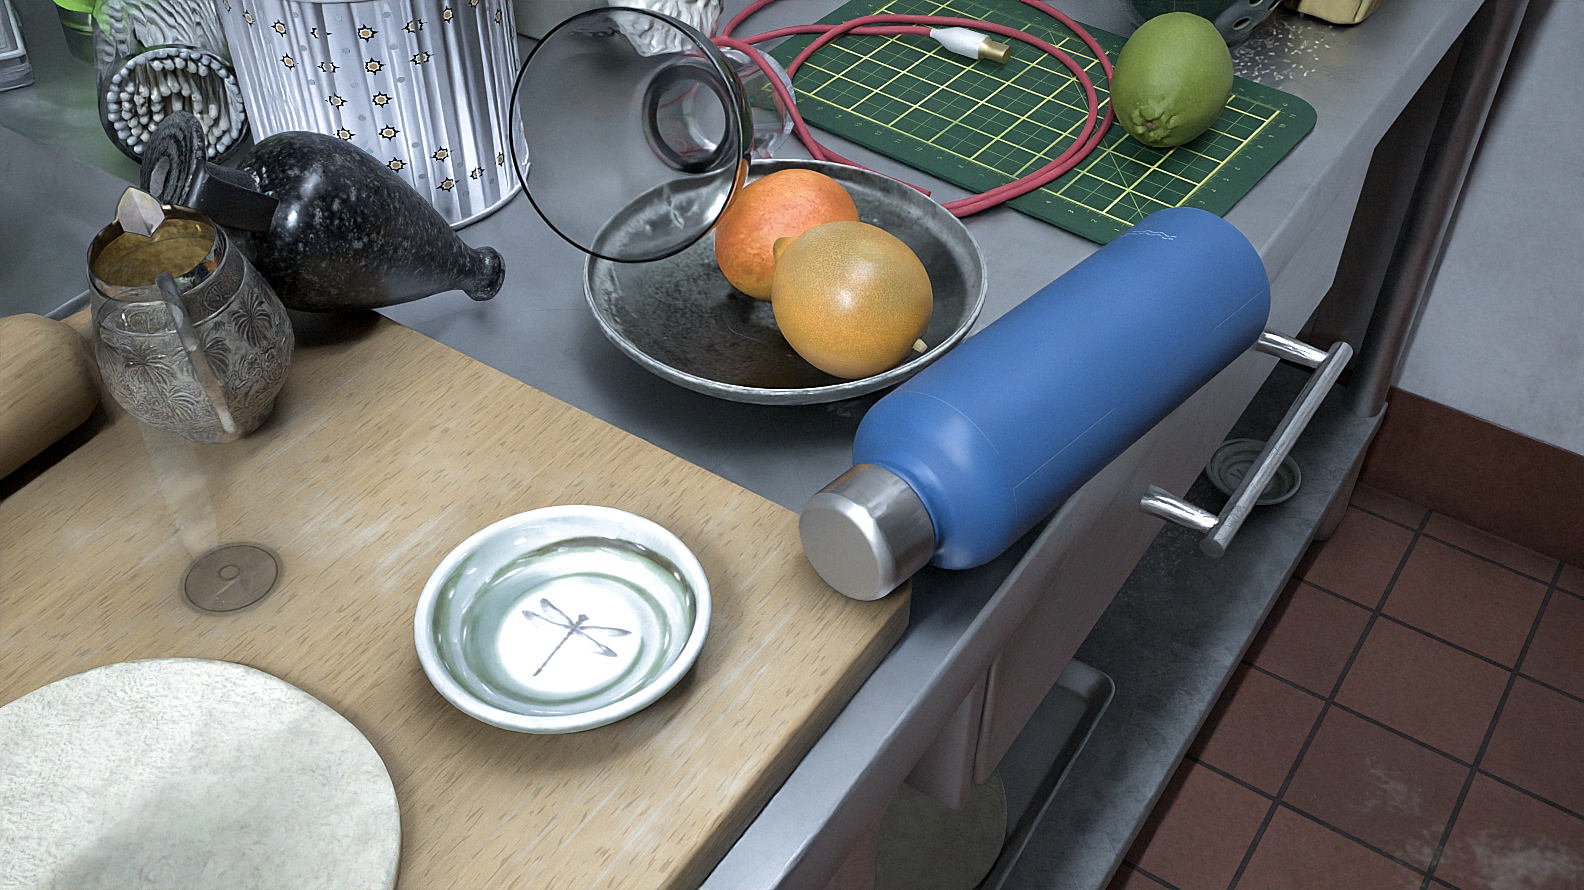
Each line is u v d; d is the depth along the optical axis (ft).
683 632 1.682
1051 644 2.348
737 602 1.781
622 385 2.178
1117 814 4.375
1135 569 5.054
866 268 2.000
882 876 4.206
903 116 2.685
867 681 1.798
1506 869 5.010
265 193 1.973
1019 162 2.581
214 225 1.820
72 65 2.808
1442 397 5.880
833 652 1.728
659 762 1.619
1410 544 6.052
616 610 1.734
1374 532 6.098
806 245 2.040
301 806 1.547
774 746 1.636
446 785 1.598
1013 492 1.754
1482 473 5.961
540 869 1.527
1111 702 4.661
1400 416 6.020
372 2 2.159
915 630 1.855
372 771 1.578
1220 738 5.375
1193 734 4.636
